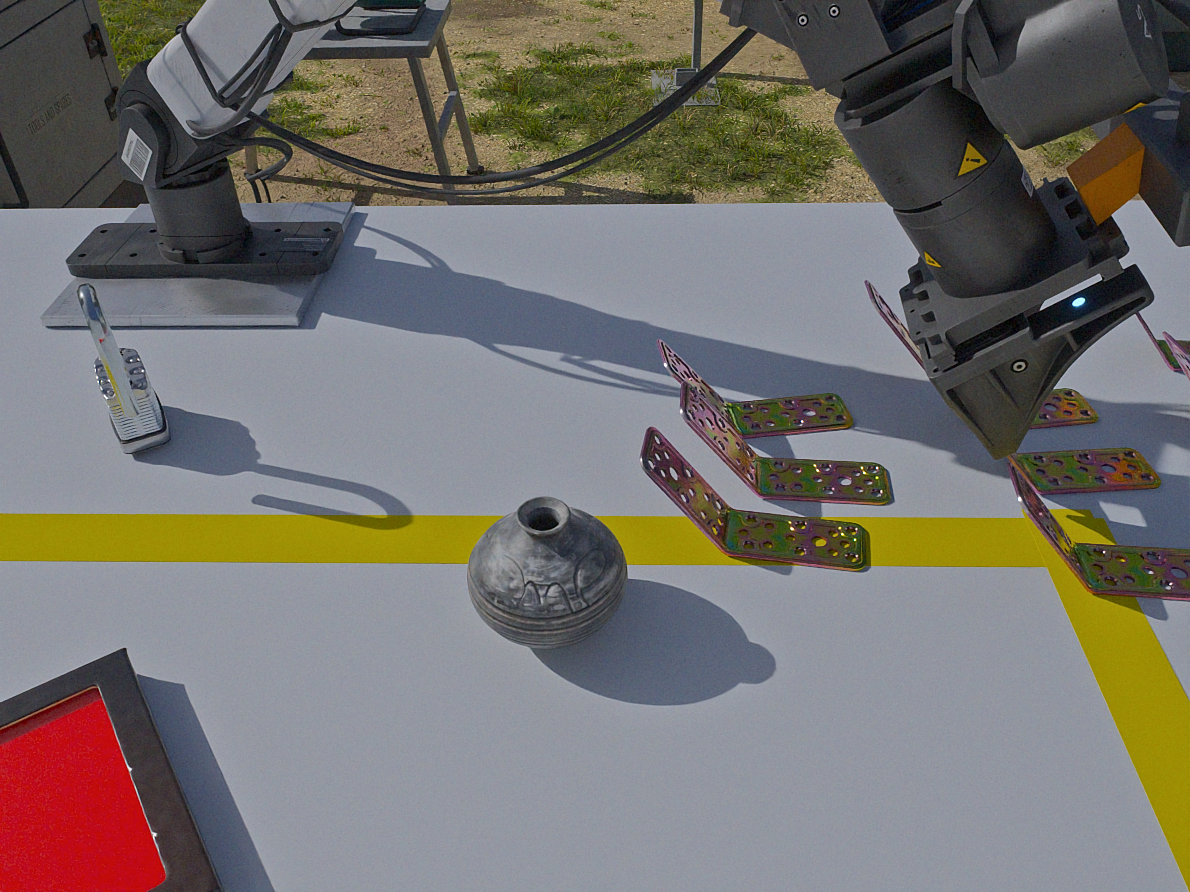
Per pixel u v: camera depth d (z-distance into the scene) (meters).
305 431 0.610
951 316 0.465
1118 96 0.370
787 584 0.502
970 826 0.398
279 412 0.626
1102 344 0.668
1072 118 0.384
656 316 0.707
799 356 0.663
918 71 0.408
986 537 0.526
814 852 0.391
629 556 0.520
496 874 0.386
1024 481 0.488
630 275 0.754
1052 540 0.475
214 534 0.539
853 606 0.490
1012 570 0.507
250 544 0.532
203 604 0.500
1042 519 0.481
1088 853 0.388
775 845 0.393
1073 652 0.465
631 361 0.663
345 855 0.393
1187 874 0.380
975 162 0.420
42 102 1.988
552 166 0.555
